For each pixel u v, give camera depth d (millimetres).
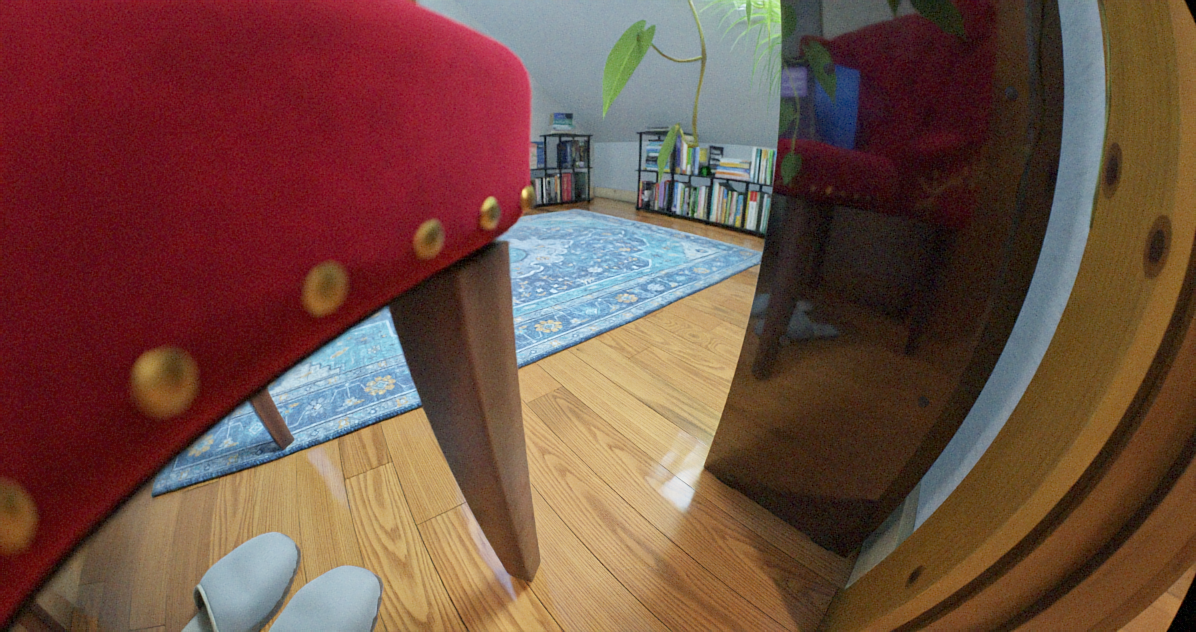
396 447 455
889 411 216
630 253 1395
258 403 358
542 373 651
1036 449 66
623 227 1884
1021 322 140
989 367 138
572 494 400
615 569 302
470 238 107
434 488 395
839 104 195
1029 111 75
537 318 853
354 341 728
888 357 213
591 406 563
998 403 144
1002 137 100
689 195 2140
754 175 1729
